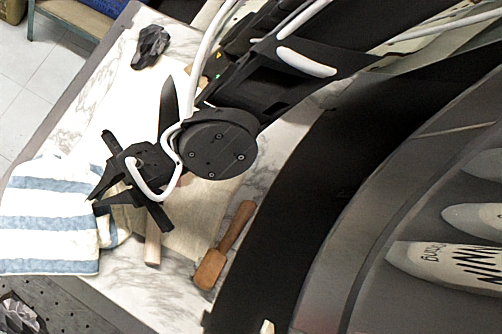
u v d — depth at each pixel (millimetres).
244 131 308
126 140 564
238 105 357
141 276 493
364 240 449
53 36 1737
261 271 510
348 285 433
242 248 520
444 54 751
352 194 536
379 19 304
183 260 501
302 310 422
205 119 341
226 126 312
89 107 585
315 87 326
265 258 516
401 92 600
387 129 581
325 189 551
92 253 466
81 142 562
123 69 609
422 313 429
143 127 572
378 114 589
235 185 538
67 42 1725
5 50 1707
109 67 612
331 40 314
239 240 512
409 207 424
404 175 474
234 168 319
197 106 374
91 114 580
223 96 359
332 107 580
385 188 469
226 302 495
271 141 564
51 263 495
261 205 542
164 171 352
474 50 569
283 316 493
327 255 442
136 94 593
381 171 476
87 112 581
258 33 462
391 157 482
